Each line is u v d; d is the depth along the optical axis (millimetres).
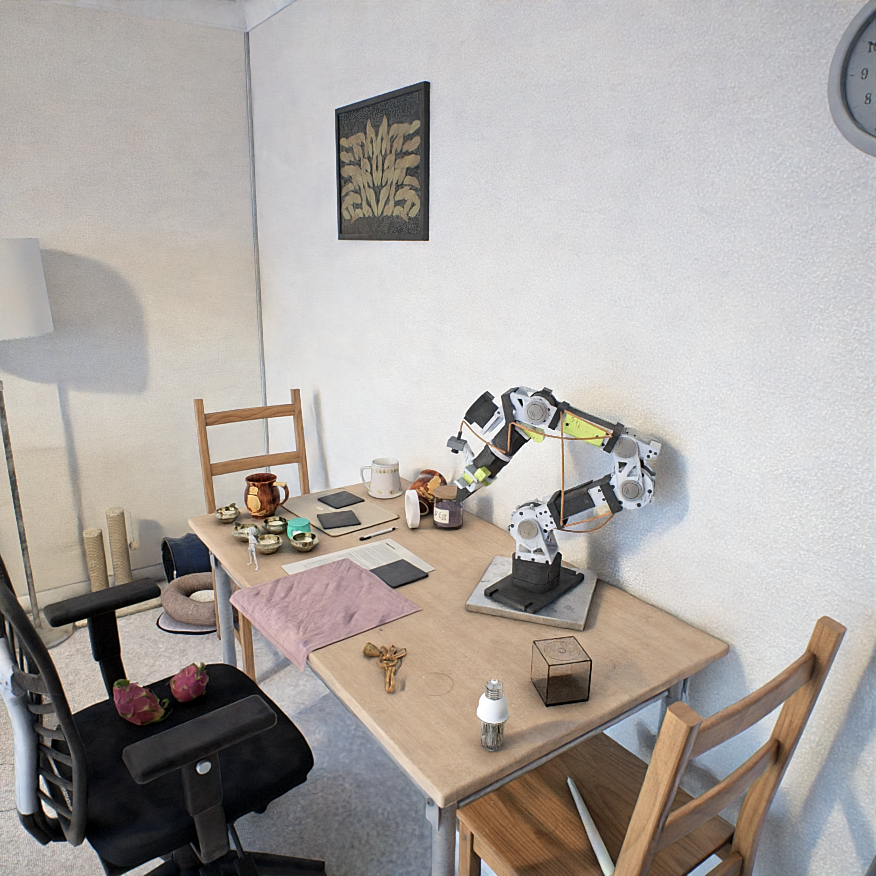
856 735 1165
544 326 1653
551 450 1696
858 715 1158
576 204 1514
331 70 2299
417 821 1837
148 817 1257
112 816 1258
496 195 1722
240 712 1216
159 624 2751
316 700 2328
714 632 1380
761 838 1352
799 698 1093
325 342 2630
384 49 2027
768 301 1189
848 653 1159
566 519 1453
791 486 1204
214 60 2771
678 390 1369
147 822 1248
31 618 2791
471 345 1895
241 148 2914
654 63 1299
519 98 1606
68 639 2651
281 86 2627
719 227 1243
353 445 2563
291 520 1792
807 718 1105
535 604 1420
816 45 1056
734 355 1258
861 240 1049
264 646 2635
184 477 3103
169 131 2740
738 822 1222
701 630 1406
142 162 2711
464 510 1987
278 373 3059
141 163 2710
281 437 3140
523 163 1628
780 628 1259
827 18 1036
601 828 1265
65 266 2643
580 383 1584
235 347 3100
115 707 1559
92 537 2779
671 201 1317
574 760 1437
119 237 2728
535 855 1207
